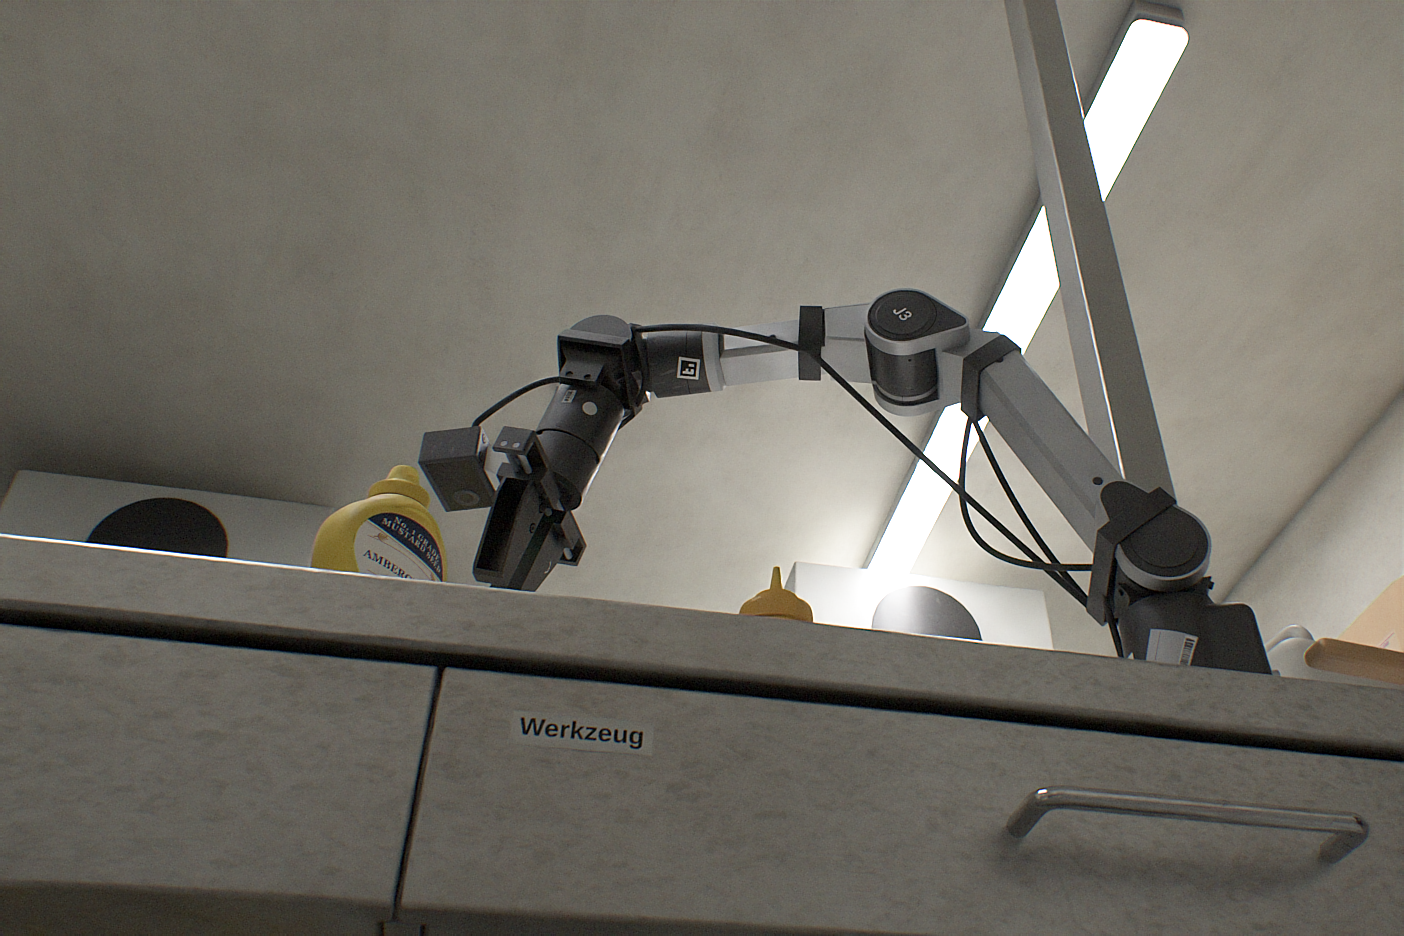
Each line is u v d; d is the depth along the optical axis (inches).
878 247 128.39
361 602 26.74
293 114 115.13
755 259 129.10
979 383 41.74
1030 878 26.82
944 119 117.35
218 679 25.33
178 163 118.69
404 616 26.77
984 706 28.96
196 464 149.94
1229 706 30.41
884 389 43.64
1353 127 119.42
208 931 24.52
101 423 144.31
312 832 23.96
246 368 138.56
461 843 24.48
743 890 25.21
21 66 110.85
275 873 23.36
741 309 134.13
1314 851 28.87
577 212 124.10
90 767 23.74
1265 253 130.54
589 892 24.48
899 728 28.27
